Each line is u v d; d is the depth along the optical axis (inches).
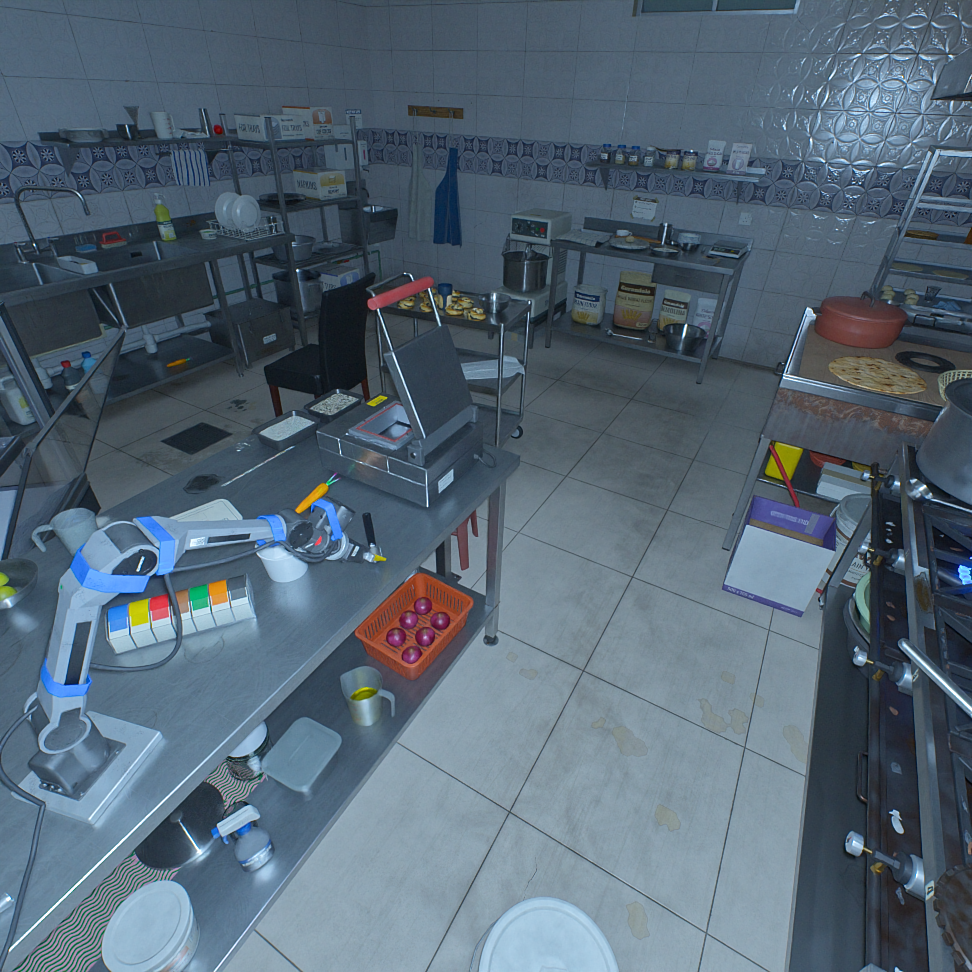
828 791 66.48
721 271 151.99
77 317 123.44
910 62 134.37
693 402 161.05
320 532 41.44
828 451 89.55
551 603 95.38
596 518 115.08
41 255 133.36
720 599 97.51
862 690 78.19
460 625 77.85
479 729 76.05
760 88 150.58
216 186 166.17
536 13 167.96
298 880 60.88
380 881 61.07
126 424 139.80
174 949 44.93
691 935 58.07
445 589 80.21
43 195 131.02
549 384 167.74
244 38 159.81
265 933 56.99
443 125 198.91
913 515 65.45
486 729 76.08
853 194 151.73
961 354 97.58
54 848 32.23
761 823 67.35
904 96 137.69
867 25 134.92
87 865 31.59
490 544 76.10
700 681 83.56
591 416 151.83
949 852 35.76
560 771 71.70
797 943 54.31
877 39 135.23
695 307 186.48
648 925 58.64
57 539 53.69
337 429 62.01
